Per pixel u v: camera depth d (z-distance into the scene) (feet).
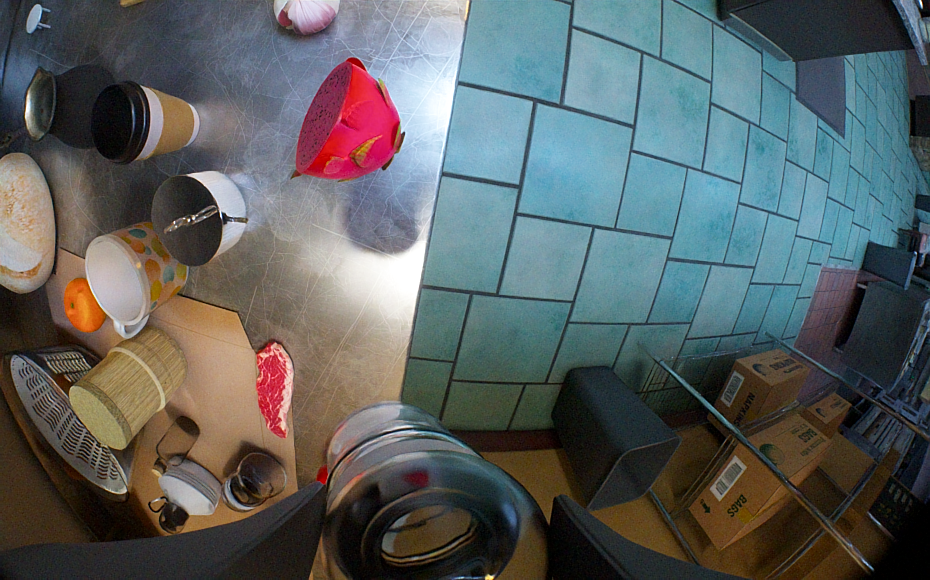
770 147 4.246
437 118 1.016
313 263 1.056
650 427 3.003
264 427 1.134
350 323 1.091
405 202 1.045
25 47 0.829
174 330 1.056
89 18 0.864
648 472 3.003
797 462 1.590
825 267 4.833
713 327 4.647
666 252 4.342
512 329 4.344
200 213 0.854
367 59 0.980
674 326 4.554
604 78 3.947
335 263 1.060
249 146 0.994
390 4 0.959
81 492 1.095
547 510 3.051
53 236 0.939
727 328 4.690
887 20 1.288
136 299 0.888
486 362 4.398
